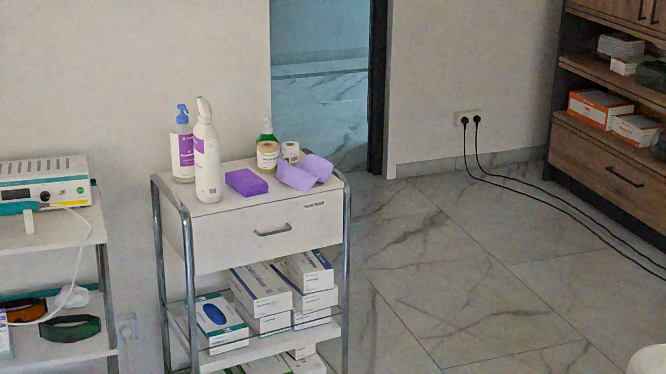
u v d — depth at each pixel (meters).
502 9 4.553
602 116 4.256
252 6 2.570
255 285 2.609
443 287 3.649
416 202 4.430
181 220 2.302
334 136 5.305
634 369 1.987
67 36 2.426
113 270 2.734
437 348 3.238
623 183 4.077
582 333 3.342
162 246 2.617
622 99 4.446
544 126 4.921
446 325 3.382
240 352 2.553
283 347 2.605
